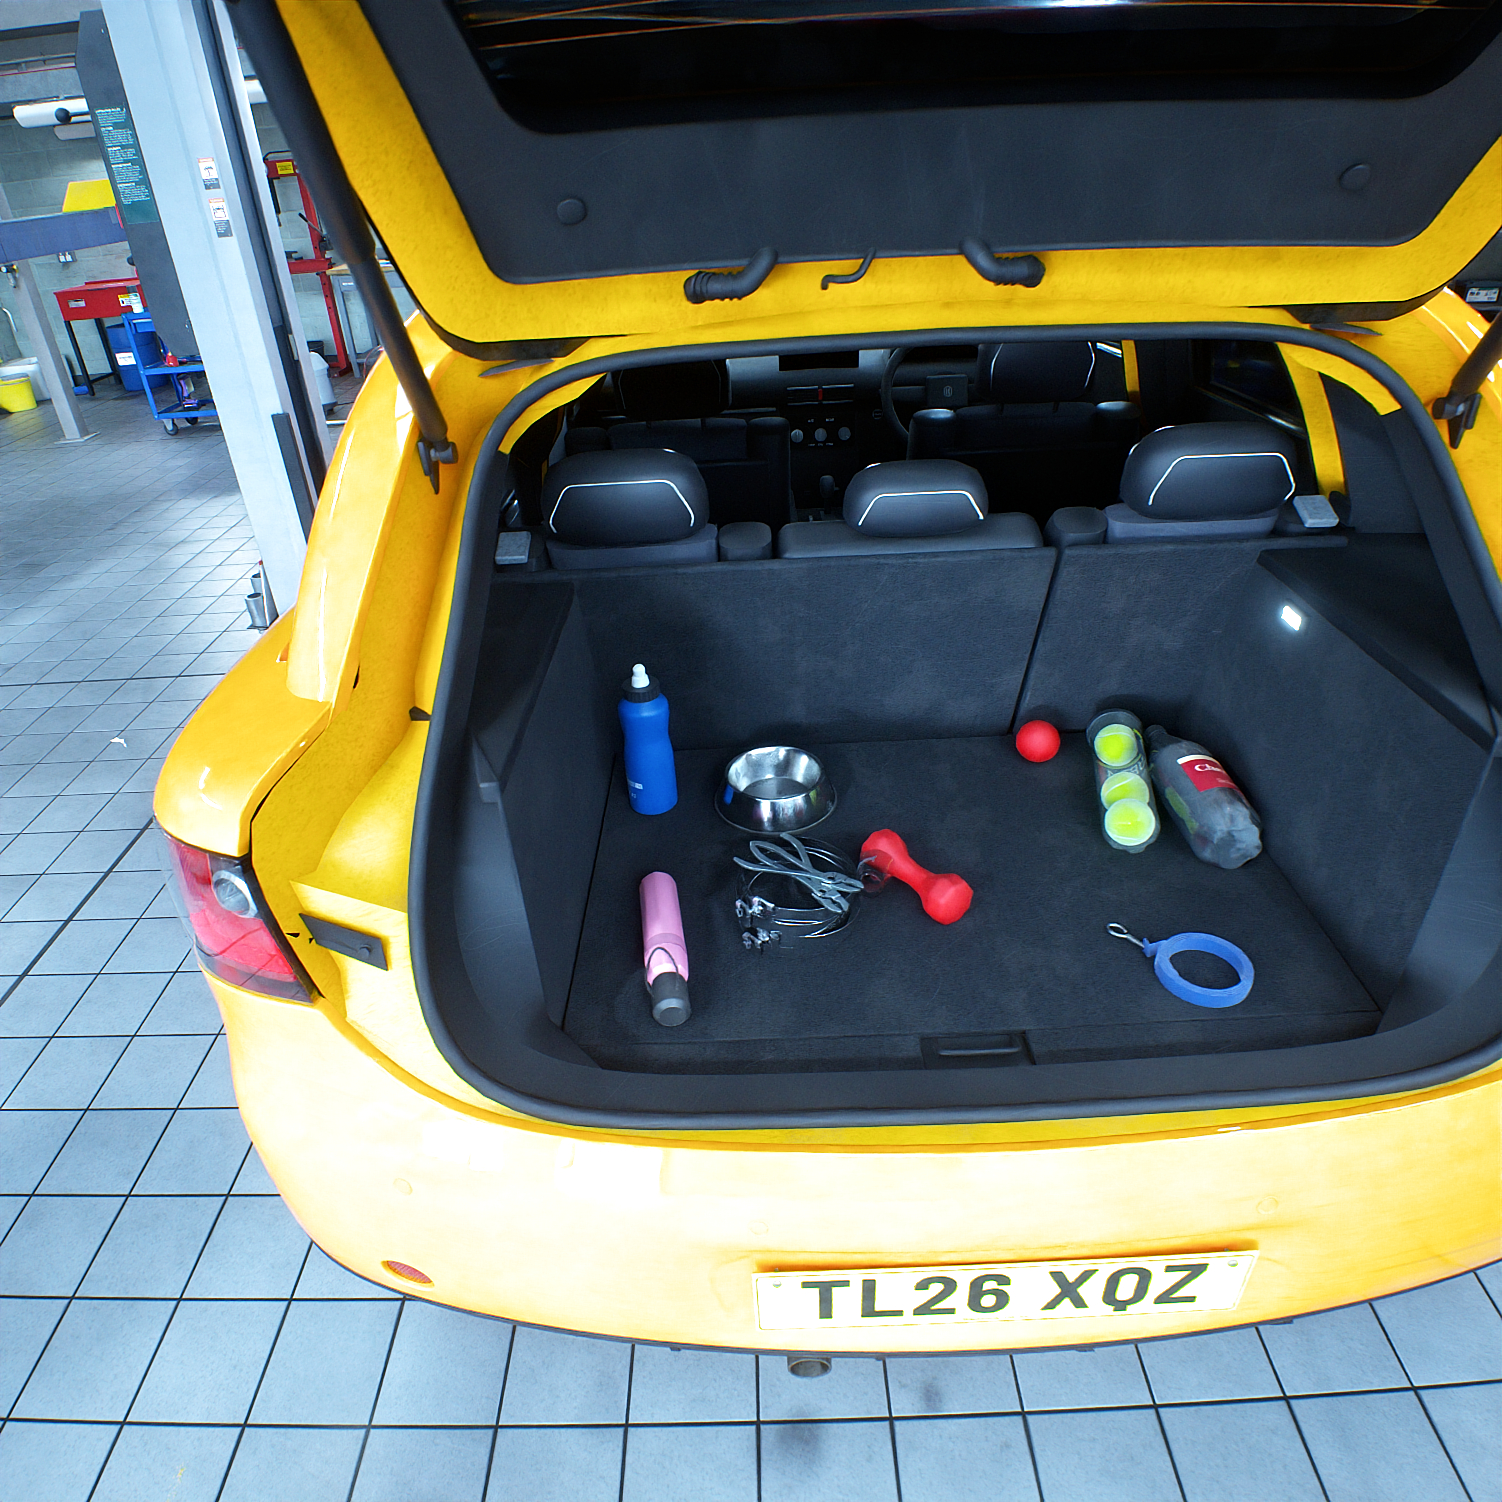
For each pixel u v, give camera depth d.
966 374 3.054
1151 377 2.186
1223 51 0.914
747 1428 1.416
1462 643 1.091
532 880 1.067
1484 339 1.011
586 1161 0.969
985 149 0.956
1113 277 1.107
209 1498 1.358
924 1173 0.938
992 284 1.118
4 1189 1.808
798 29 0.929
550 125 0.897
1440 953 1.041
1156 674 1.569
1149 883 1.327
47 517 5.600
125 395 8.775
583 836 1.375
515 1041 1.043
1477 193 0.977
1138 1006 1.143
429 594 1.119
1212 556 1.366
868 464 3.233
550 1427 1.430
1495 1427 1.341
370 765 1.023
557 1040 1.072
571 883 1.277
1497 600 0.982
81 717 3.438
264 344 2.572
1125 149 0.953
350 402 7.778
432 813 0.974
